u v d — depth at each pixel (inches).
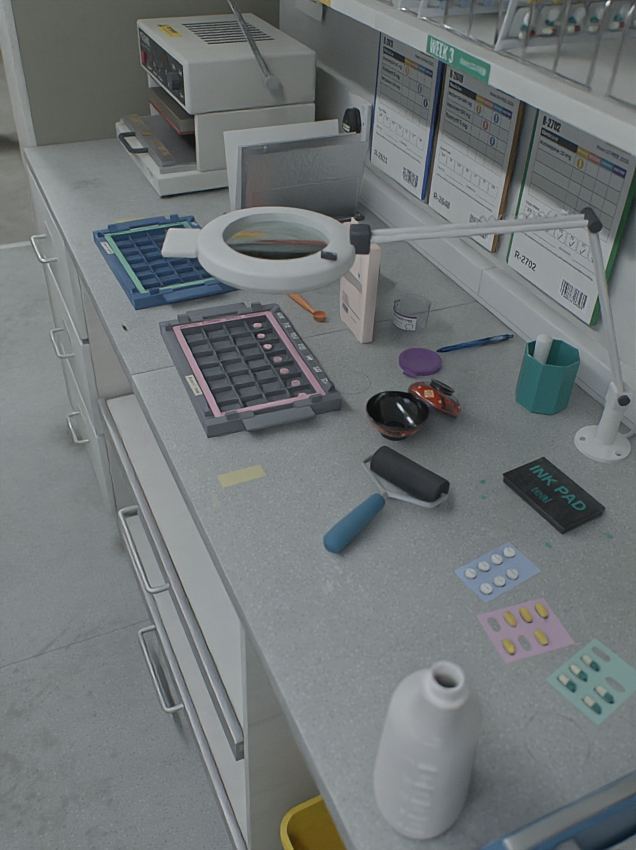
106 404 71.30
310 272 33.42
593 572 36.39
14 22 69.33
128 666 73.24
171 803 63.54
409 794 25.12
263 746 45.32
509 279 53.20
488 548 37.30
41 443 97.35
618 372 40.05
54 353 112.73
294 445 42.64
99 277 56.27
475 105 52.48
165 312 52.88
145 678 72.33
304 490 39.92
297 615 33.85
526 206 50.16
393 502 39.49
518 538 37.89
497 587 35.44
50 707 69.70
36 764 65.63
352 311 50.91
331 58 70.59
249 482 40.23
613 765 29.10
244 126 66.39
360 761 28.85
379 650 32.62
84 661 73.48
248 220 37.41
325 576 35.59
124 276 54.74
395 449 42.70
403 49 58.66
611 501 40.15
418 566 36.27
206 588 55.76
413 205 62.23
